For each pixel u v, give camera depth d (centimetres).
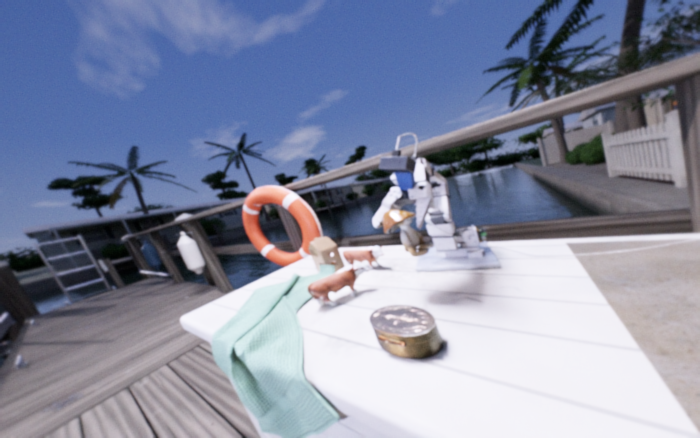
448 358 25.2
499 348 25.0
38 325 235.6
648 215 55.7
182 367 107.9
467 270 46.3
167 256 286.0
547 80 1104.3
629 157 324.8
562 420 17.1
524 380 20.8
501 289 36.6
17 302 279.7
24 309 282.6
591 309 27.9
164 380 101.1
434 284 43.3
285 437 35.1
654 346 21.1
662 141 249.4
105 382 109.4
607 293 29.8
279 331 37.3
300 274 68.2
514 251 48.2
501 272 42.3
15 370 143.0
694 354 19.6
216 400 83.1
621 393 18.0
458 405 19.9
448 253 52.8
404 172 32.9
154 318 182.2
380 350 28.7
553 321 27.3
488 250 51.5
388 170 33.0
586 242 46.7
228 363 35.6
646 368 19.5
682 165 223.5
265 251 124.5
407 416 20.0
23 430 89.2
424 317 28.1
